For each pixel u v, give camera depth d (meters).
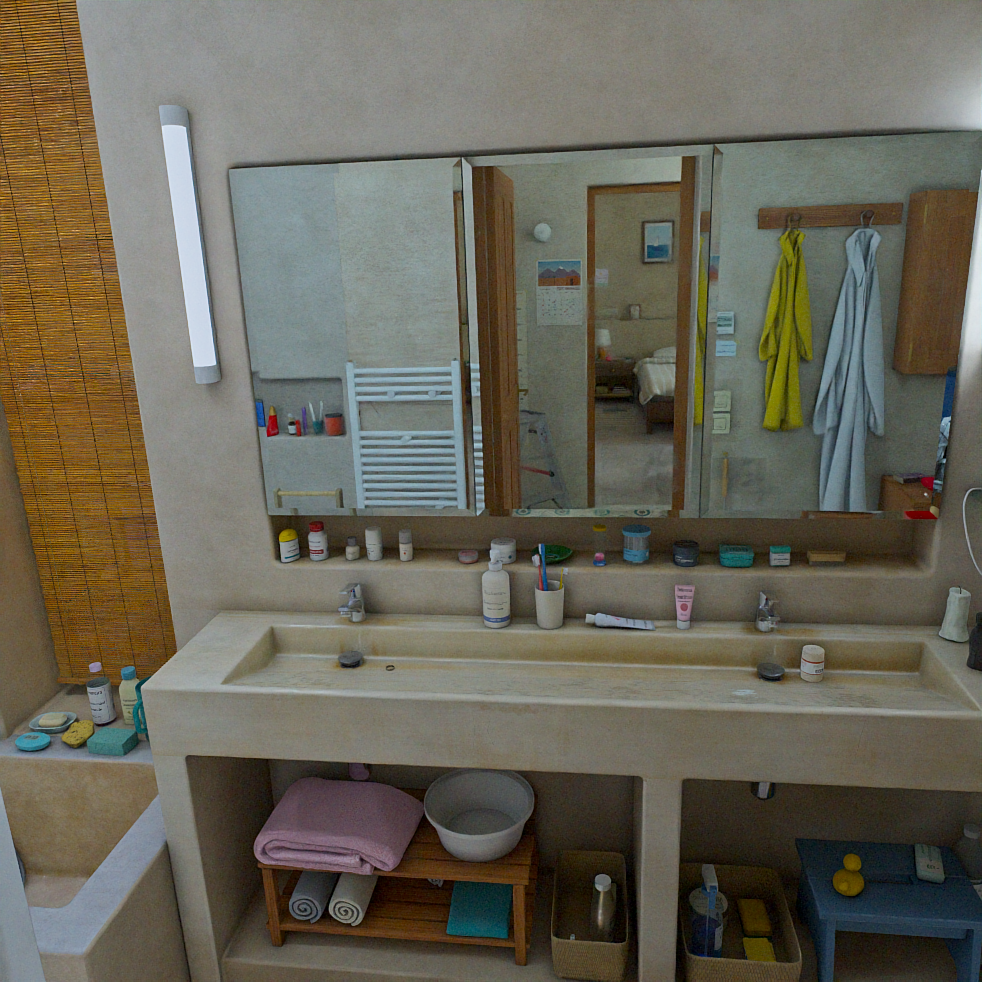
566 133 1.721
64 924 1.659
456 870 1.907
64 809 2.276
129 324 1.960
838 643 1.875
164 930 1.878
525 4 1.663
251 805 2.156
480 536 2.150
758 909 2.023
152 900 1.827
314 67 1.747
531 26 1.673
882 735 1.584
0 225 2.142
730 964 1.806
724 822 2.139
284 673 1.933
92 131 2.257
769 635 1.901
